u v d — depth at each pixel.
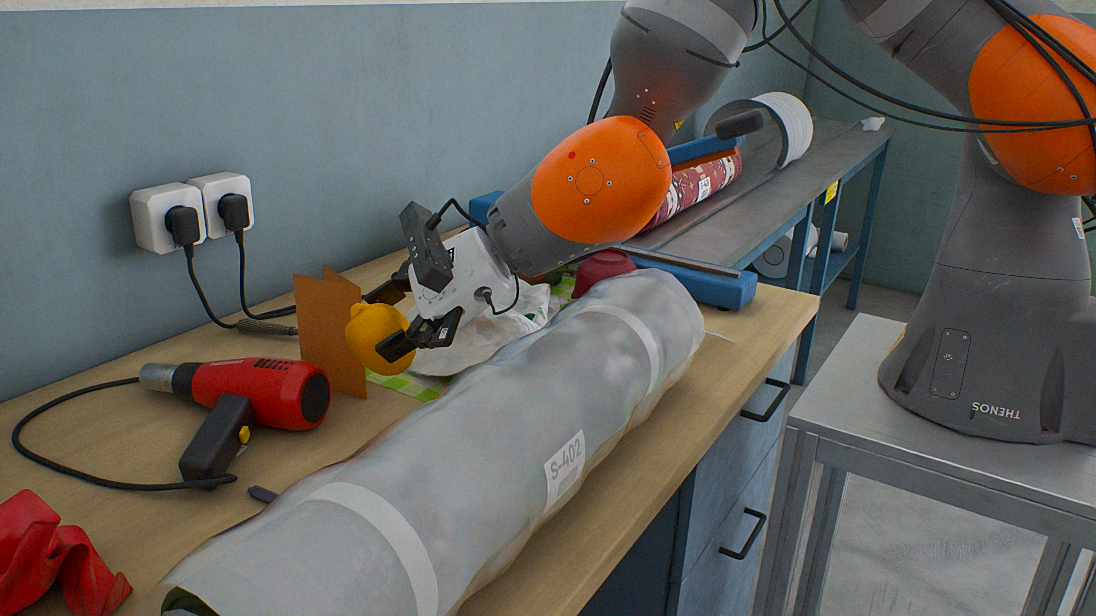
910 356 0.999
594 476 0.878
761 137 3.114
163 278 1.133
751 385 1.114
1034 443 0.919
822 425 0.947
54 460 0.866
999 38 0.798
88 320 1.051
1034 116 0.793
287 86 1.240
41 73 0.929
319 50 1.278
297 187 1.306
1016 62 0.792
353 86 1.359
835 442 0.946
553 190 0.838
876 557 2.133
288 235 1.313
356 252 1.463
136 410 0.969
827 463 0.961
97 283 1.050
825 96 3.914
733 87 3.036
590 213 0.833
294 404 0.899
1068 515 0.832
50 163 0.962
